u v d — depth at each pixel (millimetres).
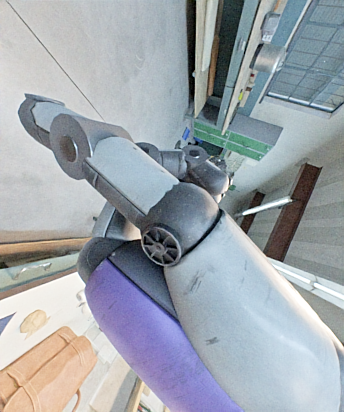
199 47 1582
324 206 2297
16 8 611
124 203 55
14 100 728
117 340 51
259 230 4076
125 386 935
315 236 2170
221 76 2311
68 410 724
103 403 812
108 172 55
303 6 1366
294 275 1660
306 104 2160
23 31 654
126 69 1185
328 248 1878
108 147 56
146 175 54
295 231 2635
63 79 859
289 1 1380
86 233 1730
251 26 1196
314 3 1307
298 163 3037
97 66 986
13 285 463
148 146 111
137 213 54
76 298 741
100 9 857
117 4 919
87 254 64
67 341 669
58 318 678
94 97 1066
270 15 1140
